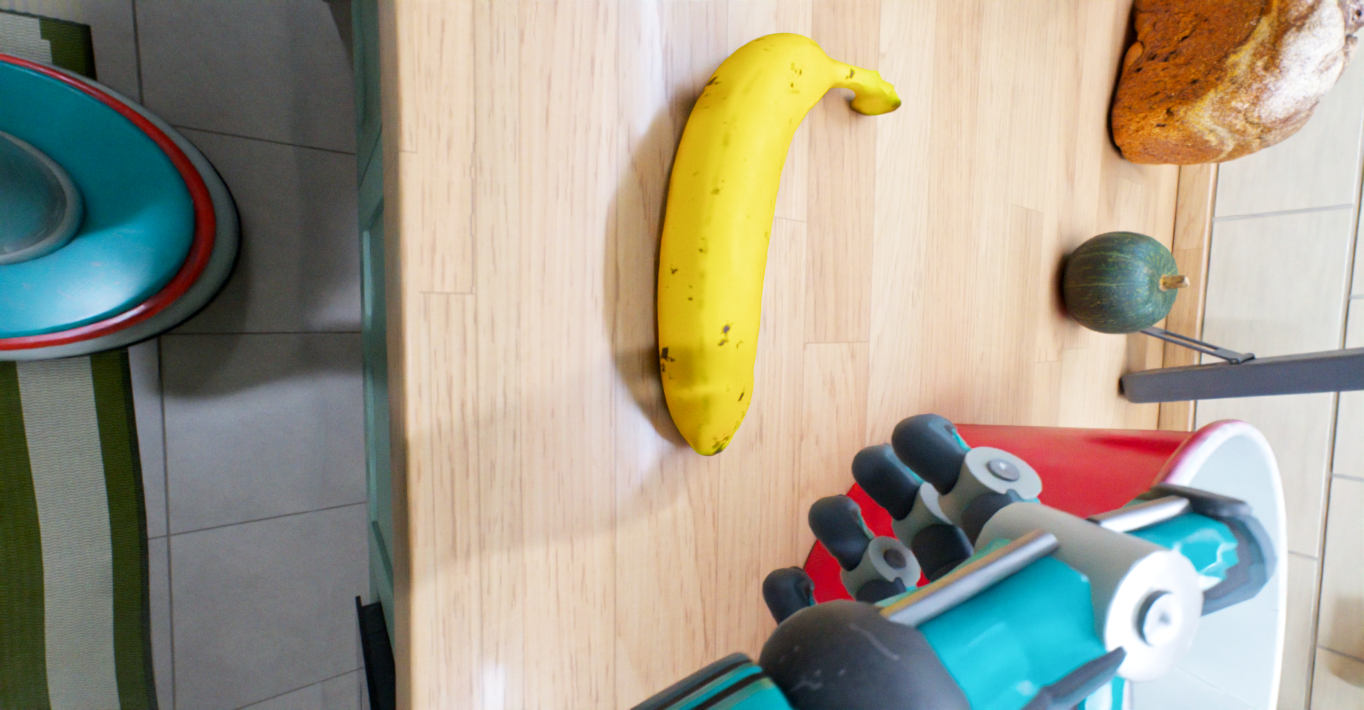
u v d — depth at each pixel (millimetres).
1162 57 353
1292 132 335
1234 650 281
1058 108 333
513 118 147
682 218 155
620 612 178
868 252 237
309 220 858
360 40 721
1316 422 417
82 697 755
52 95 597
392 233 147
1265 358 382
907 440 77
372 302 722
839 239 226
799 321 215
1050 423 358
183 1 762
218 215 724
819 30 211
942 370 278
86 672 755
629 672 181
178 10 760
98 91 635
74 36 704
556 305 158
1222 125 327
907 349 259
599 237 164
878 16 230
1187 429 472
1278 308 430
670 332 160
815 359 222
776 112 161
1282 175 427
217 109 788
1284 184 426
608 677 177
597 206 163
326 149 864
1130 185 410
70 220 592
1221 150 349
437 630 145
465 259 142
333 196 874
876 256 240
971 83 275
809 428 223
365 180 669
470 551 149
